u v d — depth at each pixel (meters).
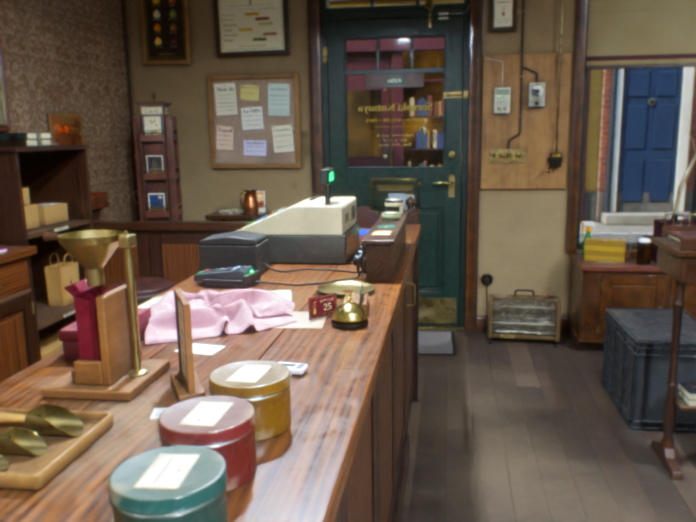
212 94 4.639
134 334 1.200
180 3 4.551
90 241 1.133
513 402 3.449
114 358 1.175
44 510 0.812
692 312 4.079
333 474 0.888
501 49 4.347
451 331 4.681
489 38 4.344
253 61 4.572
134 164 4.803
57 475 0.895
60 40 3.884
